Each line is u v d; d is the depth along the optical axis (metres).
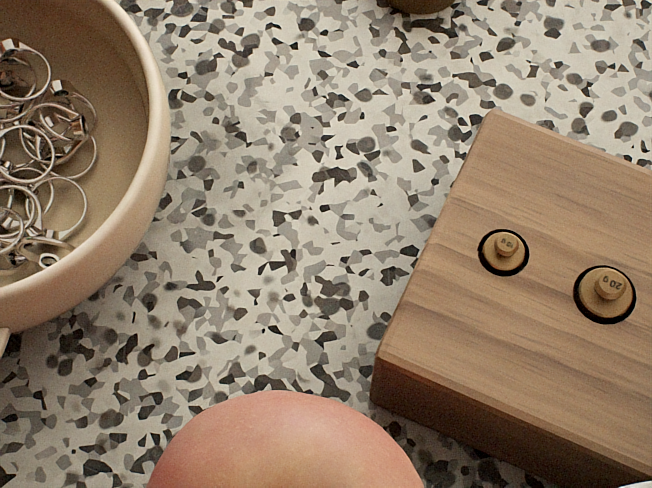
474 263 0.377
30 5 0.418
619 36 0.459
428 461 0.396
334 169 0.435
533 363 0.365
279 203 0.430
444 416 0.382
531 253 0.379
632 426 0.358
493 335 0.368
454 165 0.437
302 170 0.435
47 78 0.414
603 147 0.441
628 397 0.362
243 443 0.318
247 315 0.414
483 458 0.397
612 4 0.464
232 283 0.418
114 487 0.391
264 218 0.428
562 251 0.379
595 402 0.361
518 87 0.450
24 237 0.382
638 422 0.359
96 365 0.406
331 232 0.426
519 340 0.368
